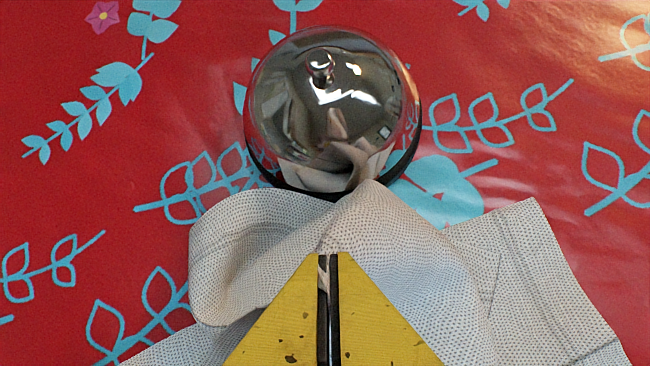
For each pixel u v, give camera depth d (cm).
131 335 22.8
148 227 24.3
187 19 27.8
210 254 20.7
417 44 25.8
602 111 23.7
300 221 22.8
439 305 18.9
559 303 20.9
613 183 22.6
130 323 23.0
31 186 25.6
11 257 24.5
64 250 24.4
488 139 23.9
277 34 26.9
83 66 27.5
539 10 25.7
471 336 18.6
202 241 21.1
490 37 25.5
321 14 27.0
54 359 22.8
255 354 9.9
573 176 22.9
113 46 27.7
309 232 21.6
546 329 20.5
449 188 23.3
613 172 22.8
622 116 23.5
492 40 25.5
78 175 25.5
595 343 19.7
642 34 24.7
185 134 25.6
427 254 17.0
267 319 10.7
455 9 26.2
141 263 23.8
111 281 23.7
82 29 28.3
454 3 26.3
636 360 20.4
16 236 24.9
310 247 21.2
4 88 27.6
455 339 18.7
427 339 19.0
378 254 14.8
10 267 24.4
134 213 24.6
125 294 23.4
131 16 28.2
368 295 11.2
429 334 19.0
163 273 23.5
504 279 21.6
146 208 24.6
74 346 22.9
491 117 24.2
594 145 23.3
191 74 26.7
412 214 17.2
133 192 24.9
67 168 25.7
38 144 26.3
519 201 22.8
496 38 25.5
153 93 26.5
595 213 22.3
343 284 11.6
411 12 26.4
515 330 20.8
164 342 22.0
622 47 24.6
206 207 24.3
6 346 23.2
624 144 23.1
